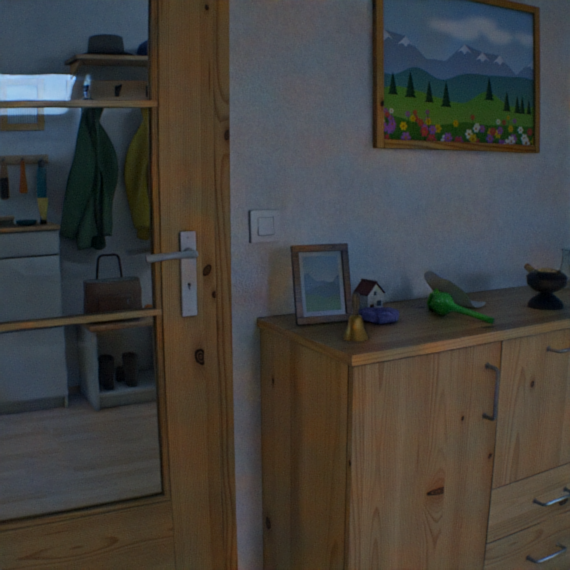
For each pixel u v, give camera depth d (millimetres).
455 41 2111
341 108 1970
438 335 1717
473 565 1859
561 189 2437
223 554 1969
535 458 1913
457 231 2228
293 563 1884
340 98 1964
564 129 2409
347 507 1633
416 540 1740
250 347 1937
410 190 2120
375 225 2076
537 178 2372
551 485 1968
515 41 2229
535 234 2401
